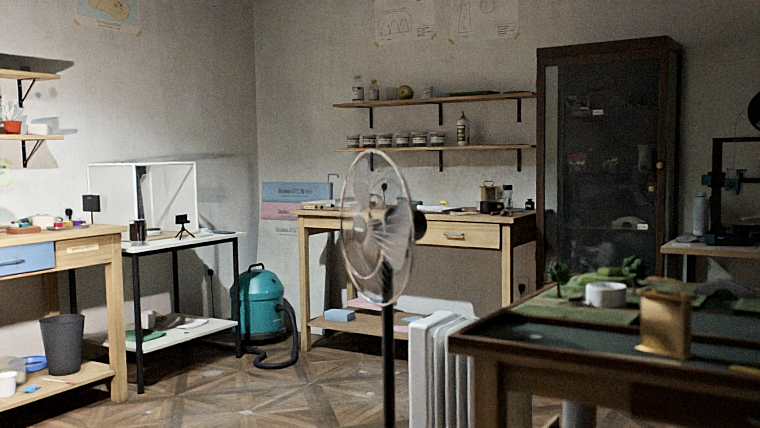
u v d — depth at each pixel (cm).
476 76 418.6
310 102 483.8
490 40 412.3
